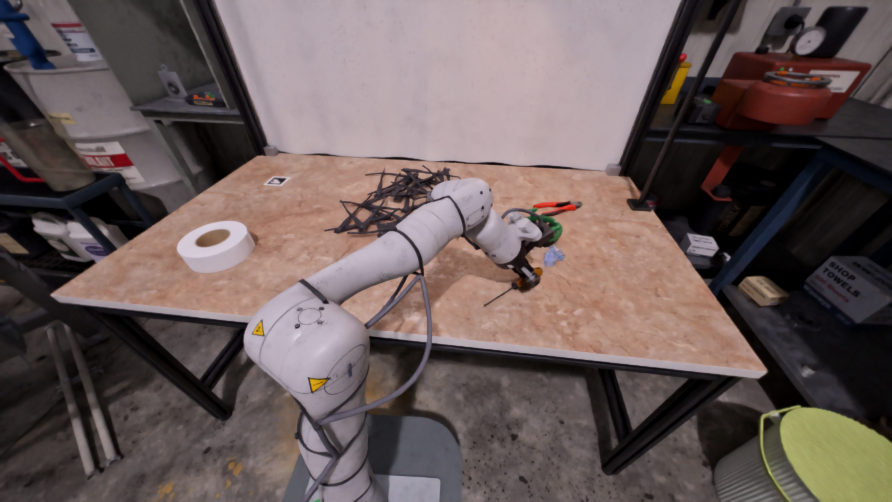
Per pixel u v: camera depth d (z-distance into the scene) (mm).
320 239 872
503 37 999
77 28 1545
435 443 887
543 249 843
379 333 646
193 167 1878
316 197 1052
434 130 1203
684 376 631
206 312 675
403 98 1156
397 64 1085
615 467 1019
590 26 952
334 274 351
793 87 953
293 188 1099
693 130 1170
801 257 1754
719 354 599
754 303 1422
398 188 1031
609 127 1120
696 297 712
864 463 798
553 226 869
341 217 959
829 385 1128
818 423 872
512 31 985
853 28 1156
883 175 935
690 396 693
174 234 887
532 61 1021
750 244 1369
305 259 807
